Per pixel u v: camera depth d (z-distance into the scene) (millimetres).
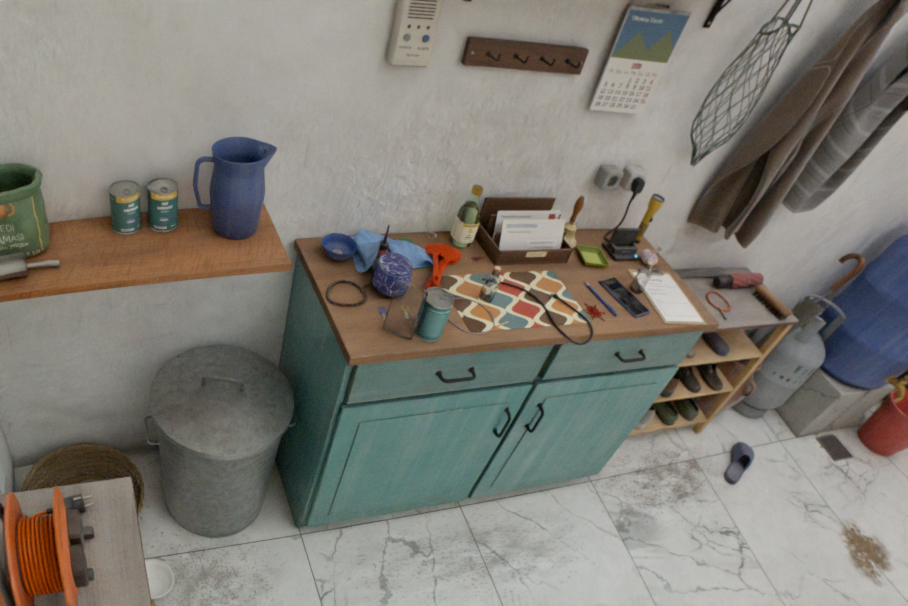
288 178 1621
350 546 2189
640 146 1671
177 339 2002
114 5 1206
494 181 1718
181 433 1795
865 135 1607
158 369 2090
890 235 2171
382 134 1554
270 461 1954
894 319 2084
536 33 1368
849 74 1462
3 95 1313
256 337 2056
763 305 2023
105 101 1374
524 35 1370
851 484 2384
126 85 1352
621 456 2443
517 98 1511
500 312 1621
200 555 2159
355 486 1981
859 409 2455
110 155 1483
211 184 1482
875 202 2002
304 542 2196
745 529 2240
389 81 1439
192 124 1457
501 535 2222
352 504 2066
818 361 2264
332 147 1566
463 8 1305
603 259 1779
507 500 2309
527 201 1752
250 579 2112
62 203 1561
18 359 1942
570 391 1806
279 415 1837
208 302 1908
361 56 1379
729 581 2104
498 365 1646
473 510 2282
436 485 2078
